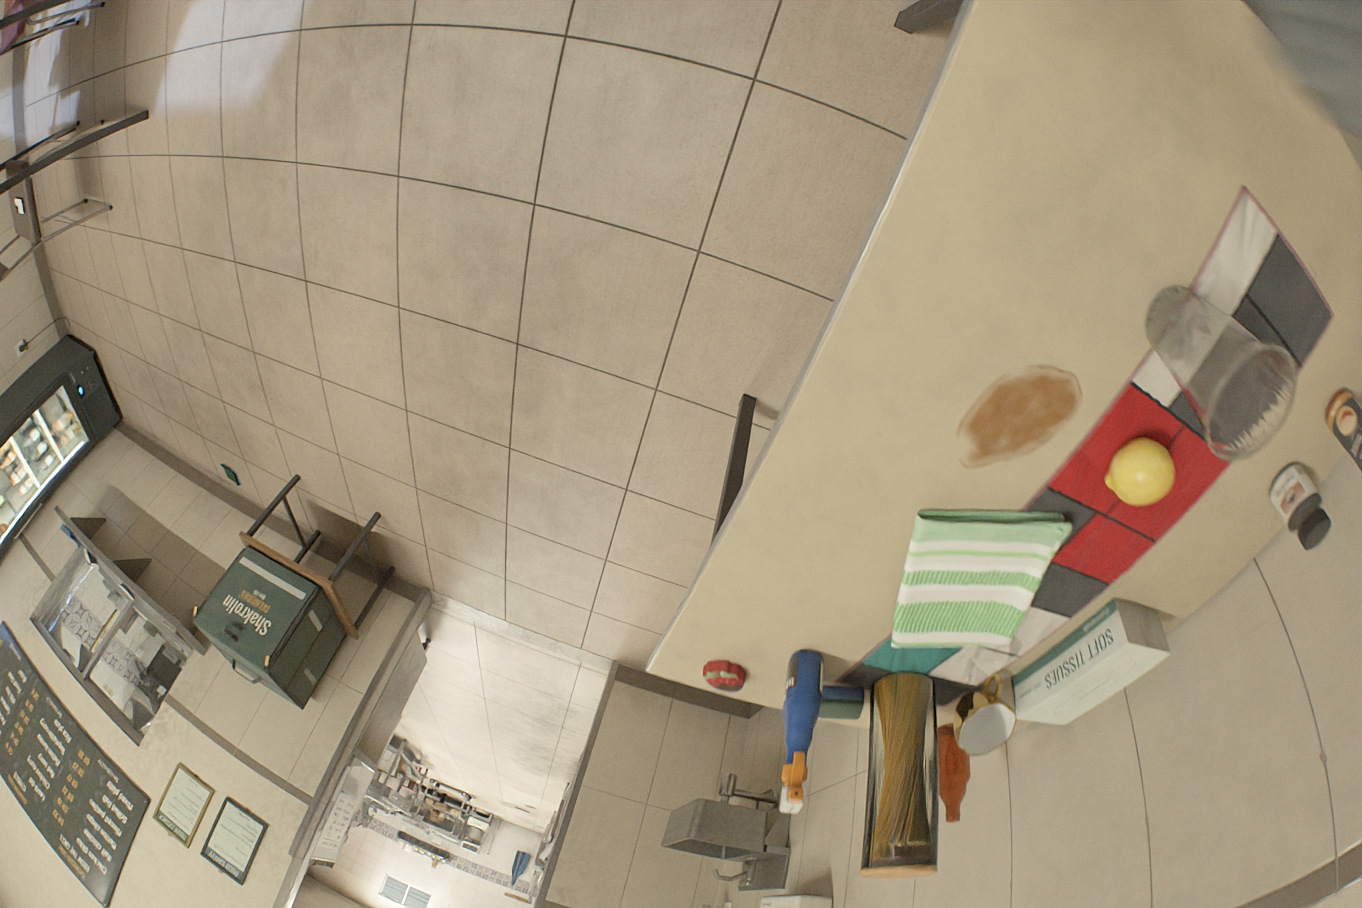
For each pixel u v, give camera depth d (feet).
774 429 1.575
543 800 19.735
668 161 3.245
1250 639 1.236
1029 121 0.816
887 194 1.055
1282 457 1.026
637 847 6.075
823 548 1.820
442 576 7.645
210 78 2.941
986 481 1.473
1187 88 0.580
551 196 3.565
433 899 25.557
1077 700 1.817
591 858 5.817
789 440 1.548
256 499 7.910
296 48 2.814
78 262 4.949
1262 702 1.039
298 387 5.579
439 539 6.946
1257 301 0.800
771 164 3.116
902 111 2.658
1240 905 0.584
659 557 6.059
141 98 2.990
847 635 2.148
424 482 6.164
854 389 1.386
